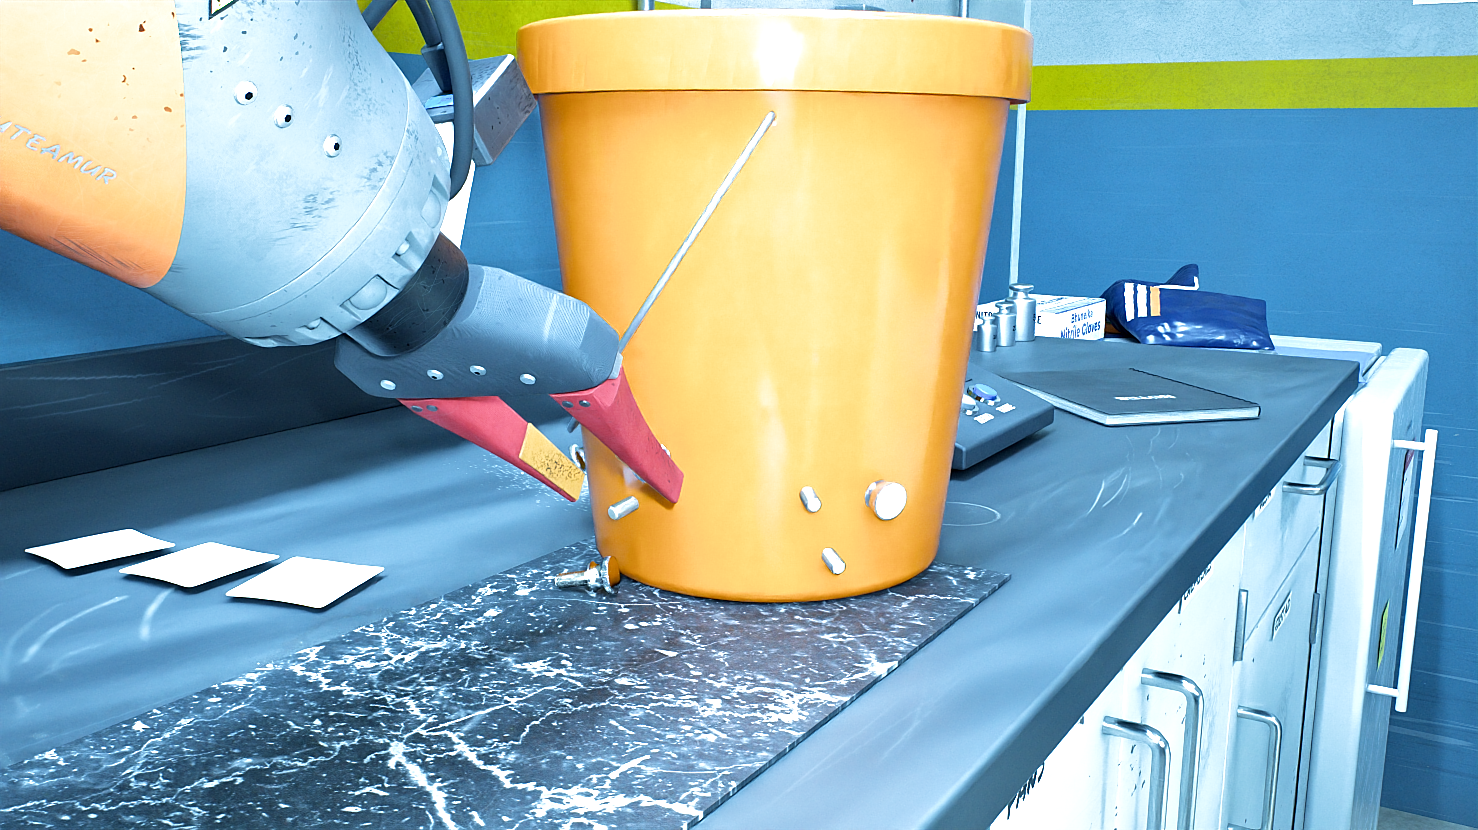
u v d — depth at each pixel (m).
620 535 0.682
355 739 0.504
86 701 0.543
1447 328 2.194
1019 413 1.026
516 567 0.713
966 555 0.752
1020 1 2.437
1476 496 2.212
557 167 0.655
